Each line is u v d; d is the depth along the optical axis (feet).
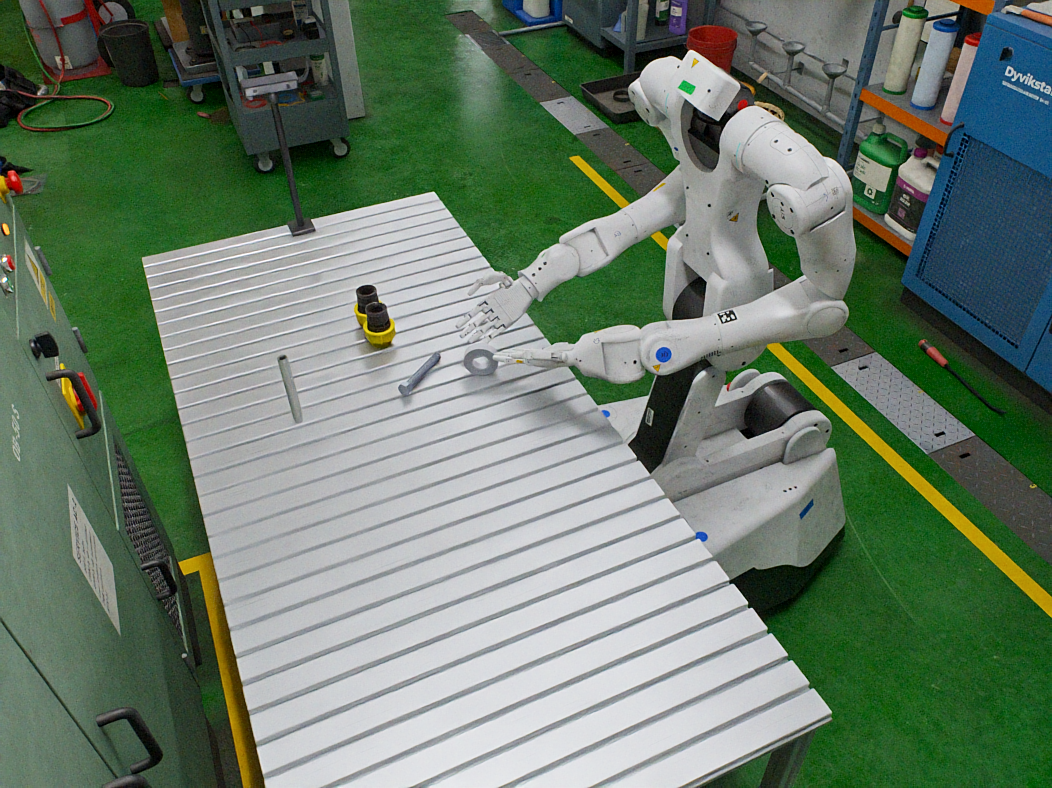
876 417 9.170
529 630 4.465
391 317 6.447
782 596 7.220
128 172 13.332
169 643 5.764
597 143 13.917
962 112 9.028
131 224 12.207
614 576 4.705
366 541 4.900
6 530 3.161
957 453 8.776
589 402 5.736
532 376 5.936
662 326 5.476
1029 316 8.997
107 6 17.103
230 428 5.601
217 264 6.992
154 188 12.959
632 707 4.146
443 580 4.737
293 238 7.270
